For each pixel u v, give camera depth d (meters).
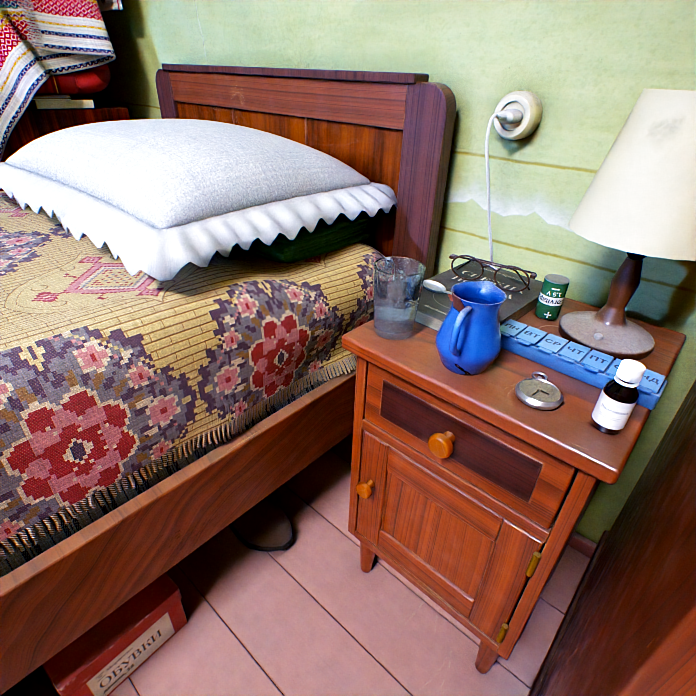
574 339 0.579
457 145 0.792
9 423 0.436
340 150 0.907
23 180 0.807
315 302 0.716
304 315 0.700
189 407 0.589
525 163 0.727
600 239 0.493
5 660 0.499
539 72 0.665
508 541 0.551
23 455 0.452
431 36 0.750
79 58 1.171
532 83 0.677
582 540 0.921
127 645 0.679
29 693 0.693
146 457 0.564
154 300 0.561
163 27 1.222
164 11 1.193
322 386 0.795
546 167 0.708
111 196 0.658
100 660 0.645
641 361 0.559
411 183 0.813
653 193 0.449
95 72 1.218
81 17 1.144
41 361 0.460
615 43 0.593
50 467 0.477
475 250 0.848
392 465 0.652
